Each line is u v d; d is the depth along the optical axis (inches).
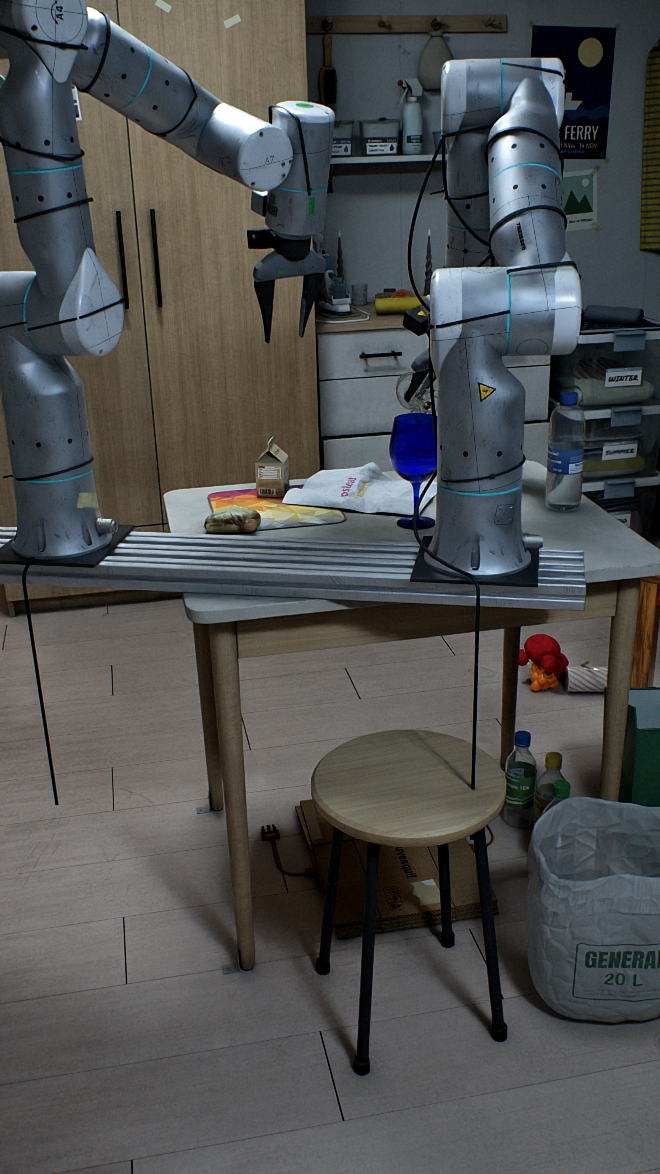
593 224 152.84
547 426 142.48
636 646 102.34
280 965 76.32
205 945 78.43
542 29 141.72
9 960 77.45
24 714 111.04
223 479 131.94
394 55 139.42
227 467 131.48
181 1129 63.70
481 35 140.57
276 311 125.67
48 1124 64.23
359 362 135.91
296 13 114.34
